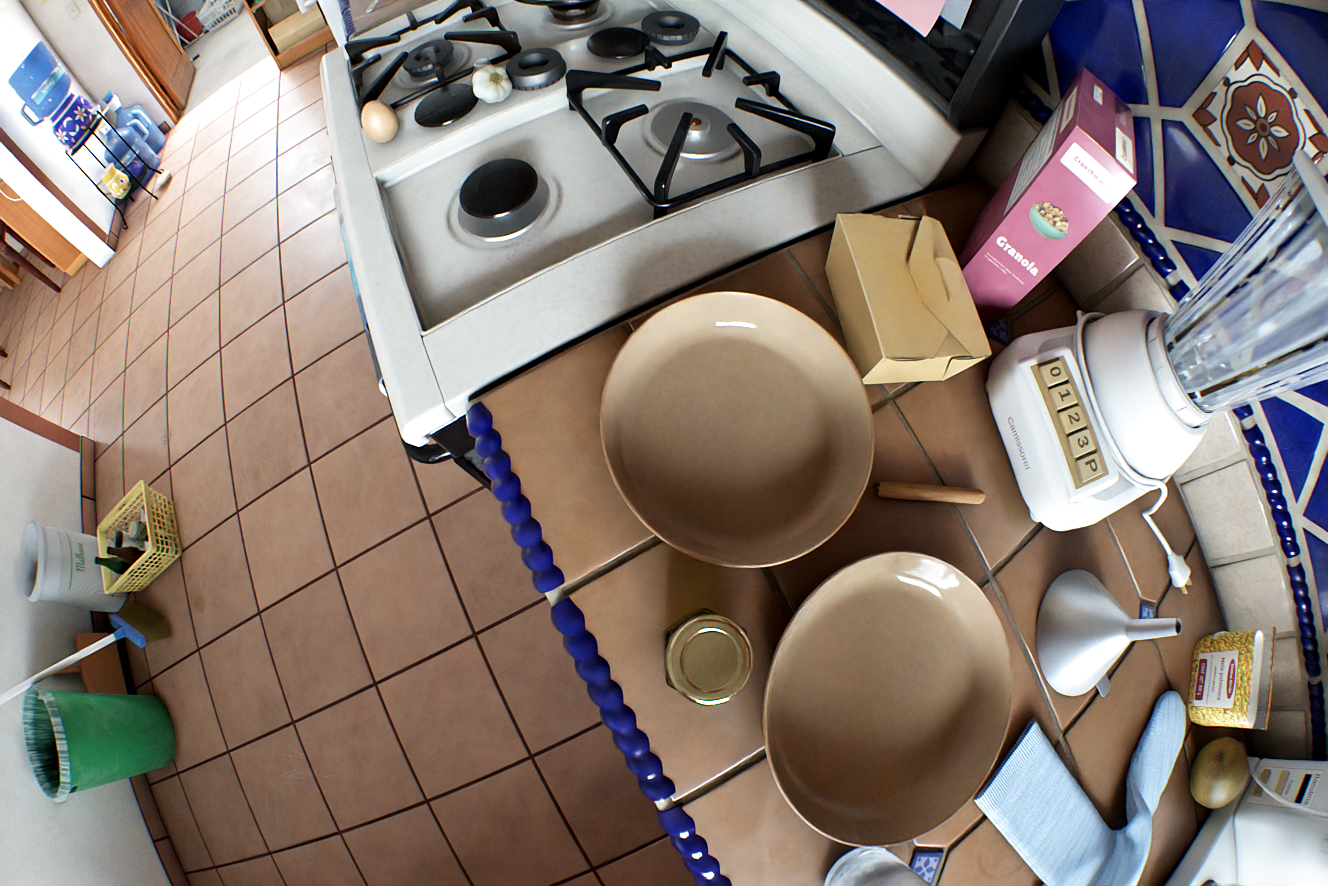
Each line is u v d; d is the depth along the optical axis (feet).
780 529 1.131
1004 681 0.948
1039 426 1.032
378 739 3.607
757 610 1.105
